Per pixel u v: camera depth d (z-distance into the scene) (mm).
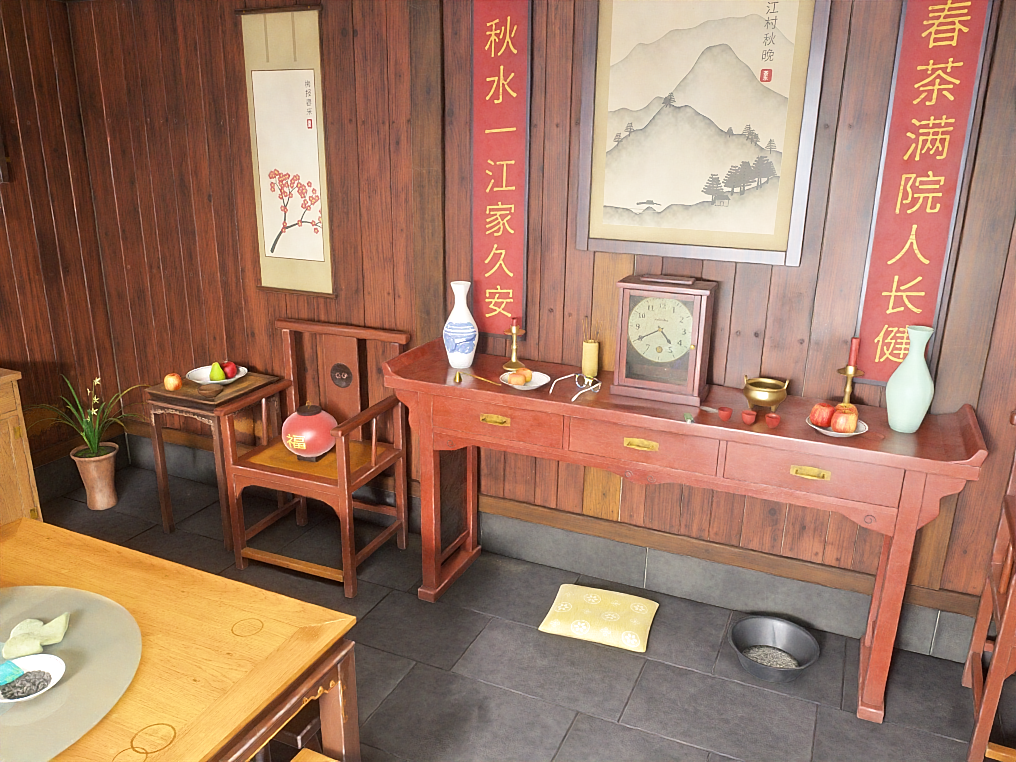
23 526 2211
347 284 3555
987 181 2437
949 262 2560
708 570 3217
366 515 3886
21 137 3666
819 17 2493
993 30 2342
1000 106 2369
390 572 3463
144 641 1725
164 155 3782
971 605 2806
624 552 3352
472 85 3038
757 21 2584
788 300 2800
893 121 2499
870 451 2363
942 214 2515
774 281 2802
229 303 3871
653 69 2758
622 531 3303
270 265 3691
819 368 2821
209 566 3486
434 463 3085
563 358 3220
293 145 3457
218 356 3999
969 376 2608
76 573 1983
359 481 3193
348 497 3130
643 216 2915
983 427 2654
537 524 3492
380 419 3688
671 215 2873
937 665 2888
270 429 3989
